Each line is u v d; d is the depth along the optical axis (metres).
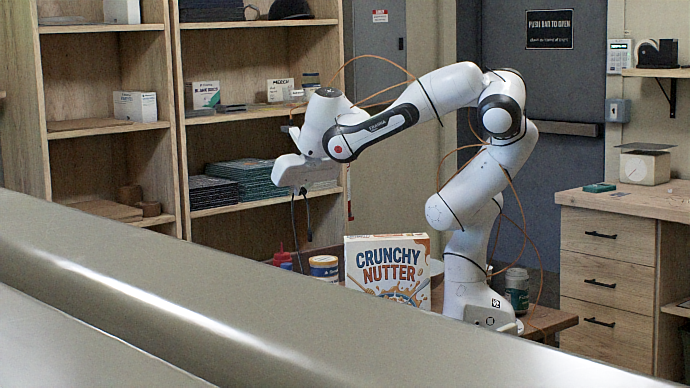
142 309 0.203
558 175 4.902
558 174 4.901
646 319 3.737
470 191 2.440
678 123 4.162
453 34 5.074
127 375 0.148
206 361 0.179
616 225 3.784
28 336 0.169
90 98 3.899
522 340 0.174
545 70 4.876
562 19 4.756
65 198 3.878
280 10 4.196
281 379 0.164
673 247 3.733
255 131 4.442
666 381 0.153
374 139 2.376
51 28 3.380
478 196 2.440
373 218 5.020
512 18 4.992
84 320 0.216
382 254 2.318
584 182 4.786
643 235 3.697
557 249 4.969
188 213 3.822
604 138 4.459
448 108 2.350
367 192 4.972
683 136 4.152
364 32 4.710
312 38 4.361
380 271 2.325
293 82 4.412
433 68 5.180
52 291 0.230
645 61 4.033
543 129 4.853
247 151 4.425
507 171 2.394
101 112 3.937
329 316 0.188
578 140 4.780
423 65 5.129
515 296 2.684
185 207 3.810
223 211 3.933
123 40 3.922
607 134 4.434
